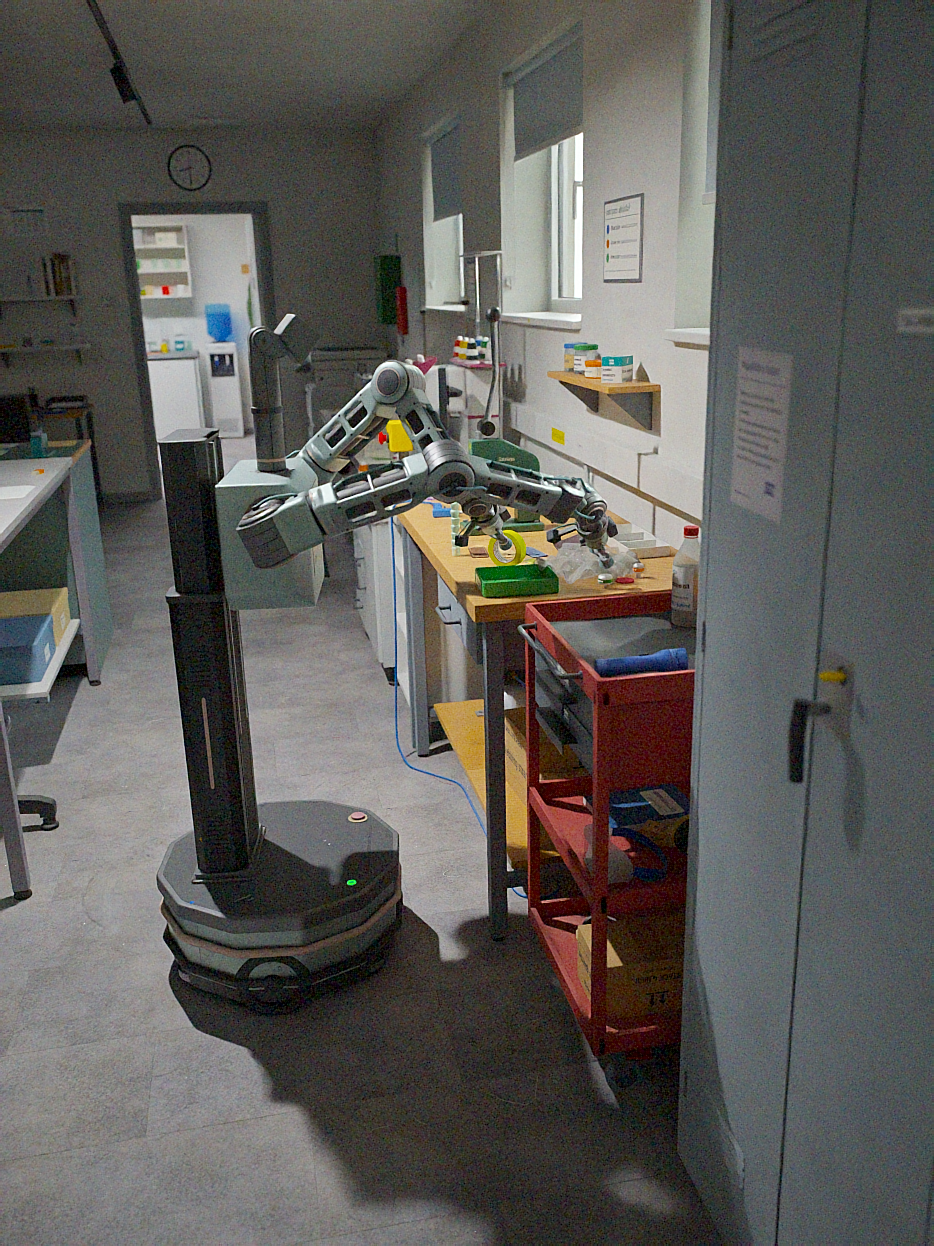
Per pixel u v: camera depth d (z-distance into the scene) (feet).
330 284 26.573
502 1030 7.590
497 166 14.689
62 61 17.374
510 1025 7.639
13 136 24.342
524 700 10.584
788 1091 4.953
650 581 8.095
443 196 19.309
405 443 11.120
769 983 5.046
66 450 14.750
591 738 6.284
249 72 18.603
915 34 3.430
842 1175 4.529
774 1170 5.153
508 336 14.888
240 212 25.833
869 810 4.068
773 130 4.340
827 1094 4.591
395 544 13.260
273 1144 6.650
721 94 4.756
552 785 7.824
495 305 15.467
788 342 4.361
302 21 15.139
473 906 9.100
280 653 15.531
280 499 7.000
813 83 4.027
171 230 36.589
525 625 7.131
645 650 6.816
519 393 14.568
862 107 3.737
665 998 7.007
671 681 6.030
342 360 25.076
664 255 9.356
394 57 17.693
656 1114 6.798
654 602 7.562
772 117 4.340
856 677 4.076
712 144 8.689
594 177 10.934
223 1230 6.062
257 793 11.248
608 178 10.544
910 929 3.874
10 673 11.787
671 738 6.235
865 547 3.941
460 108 16.586
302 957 7.657
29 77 18.598
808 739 4.456
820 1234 4.773
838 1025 4.445
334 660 15.175
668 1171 6.367
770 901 4.959
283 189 25.746
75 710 13.633
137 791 11.376
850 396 3.954
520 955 8.424
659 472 9.466
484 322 16.232
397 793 11.156
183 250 36.840
